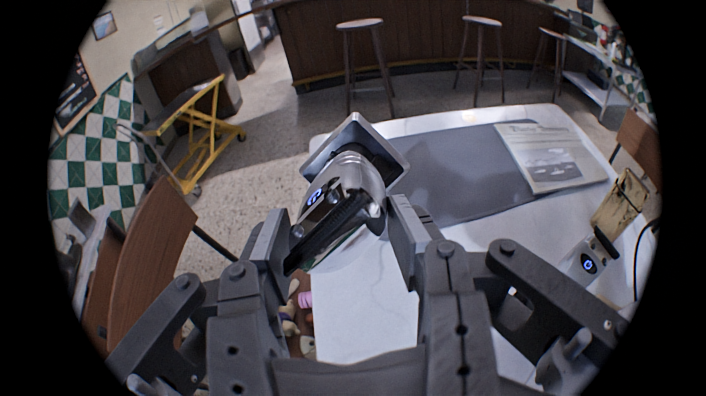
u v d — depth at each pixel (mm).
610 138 1302
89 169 962
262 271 69
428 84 2152
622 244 201
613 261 194
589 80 1715
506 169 371
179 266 1183
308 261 81
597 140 1321
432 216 338
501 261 55
